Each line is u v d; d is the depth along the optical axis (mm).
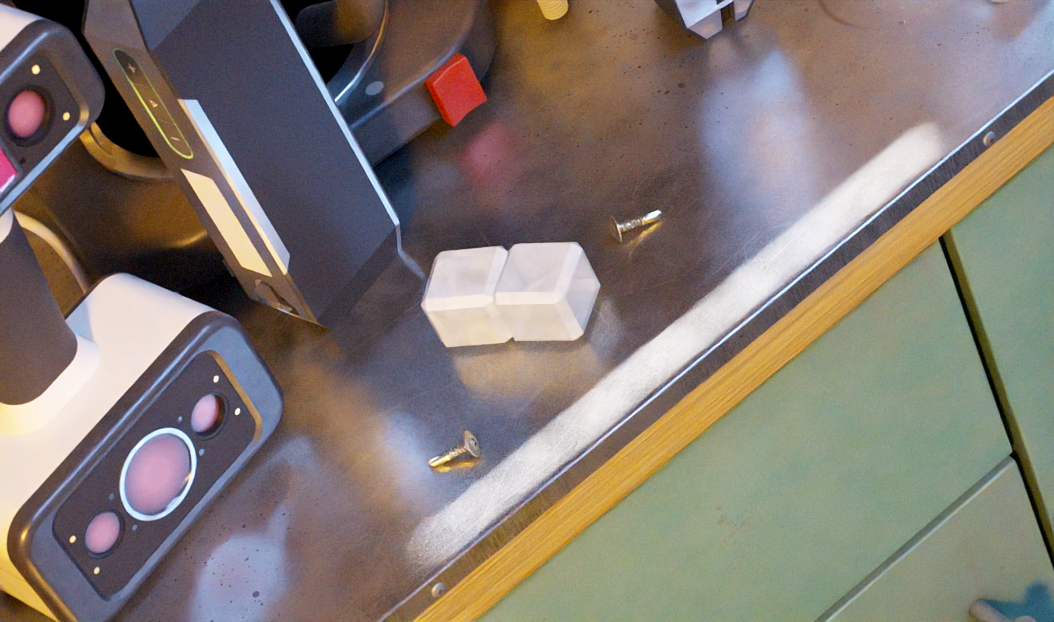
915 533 1153
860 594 1152
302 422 1043
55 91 873
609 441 983
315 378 1058
